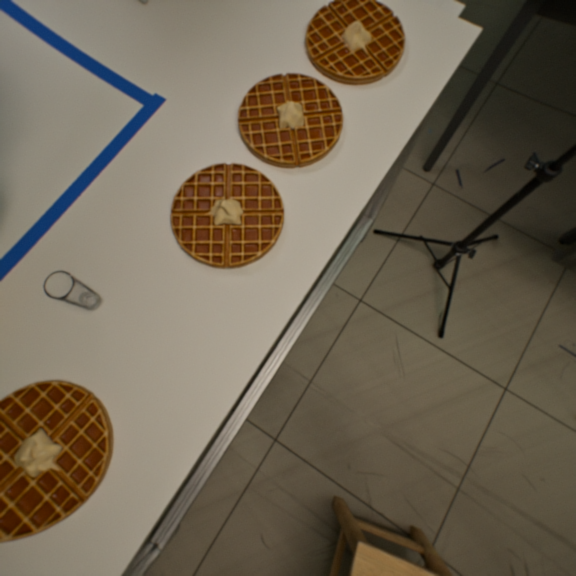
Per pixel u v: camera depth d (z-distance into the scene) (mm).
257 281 595
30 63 695
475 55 1845
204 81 692
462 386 1444
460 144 1719
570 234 1527
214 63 703
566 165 1693
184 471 523
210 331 573
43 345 566
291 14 733
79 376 555
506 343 1487
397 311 1516
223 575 1280
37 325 574
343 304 1522
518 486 1358
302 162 634
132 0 736
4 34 706
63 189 633
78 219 619
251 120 658
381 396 1431
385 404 1424
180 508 1139
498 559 1304
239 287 592
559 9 1011
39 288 589
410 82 695
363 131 667
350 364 1461
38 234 612
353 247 1349
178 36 717
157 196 631
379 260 1572
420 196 1650
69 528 506
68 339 569
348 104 682
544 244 1598
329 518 1325
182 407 545
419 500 1342
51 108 673
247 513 1327
